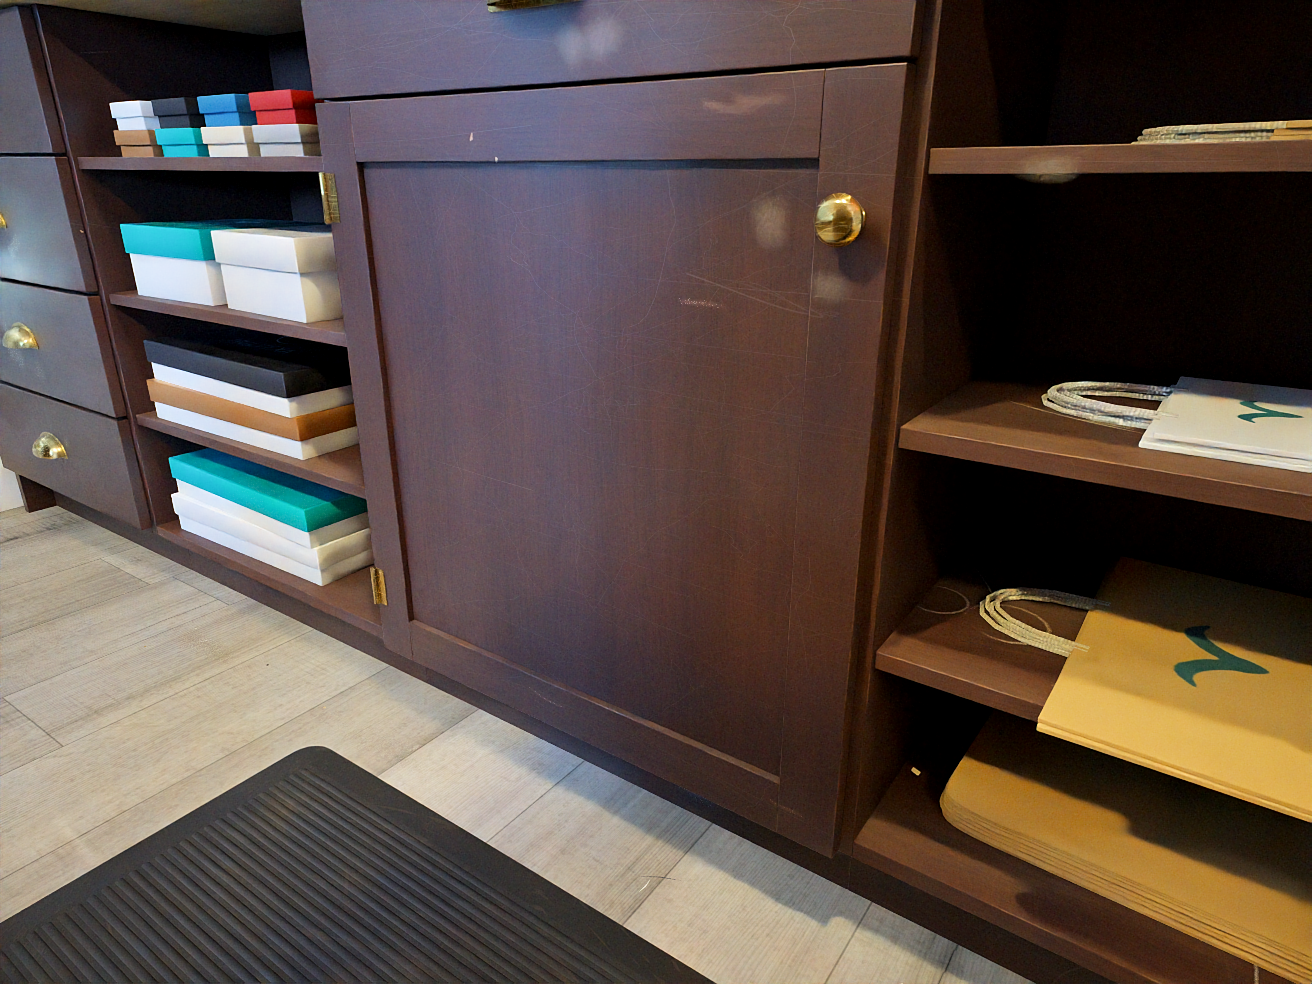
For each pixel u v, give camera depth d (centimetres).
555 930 78.9
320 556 119.8
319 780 98.3
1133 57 74.8
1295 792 52.7
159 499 141.9
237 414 120.3
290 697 114.6
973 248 68.8
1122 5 74.2
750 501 70.1
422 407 91.4
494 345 82.3
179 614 136.1
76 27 119.9
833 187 57.9
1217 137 56.2
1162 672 65.1
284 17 123.9
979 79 61.4
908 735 84.3
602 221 70.7
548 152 71.0
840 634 67.8
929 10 53.2
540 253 75.6
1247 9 69.7
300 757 102.6
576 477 81.0
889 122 54.6
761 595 72.2
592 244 72.0
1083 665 65.9
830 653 68.9
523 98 70.9
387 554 101.8
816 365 62.3
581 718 89.5
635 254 69.8
